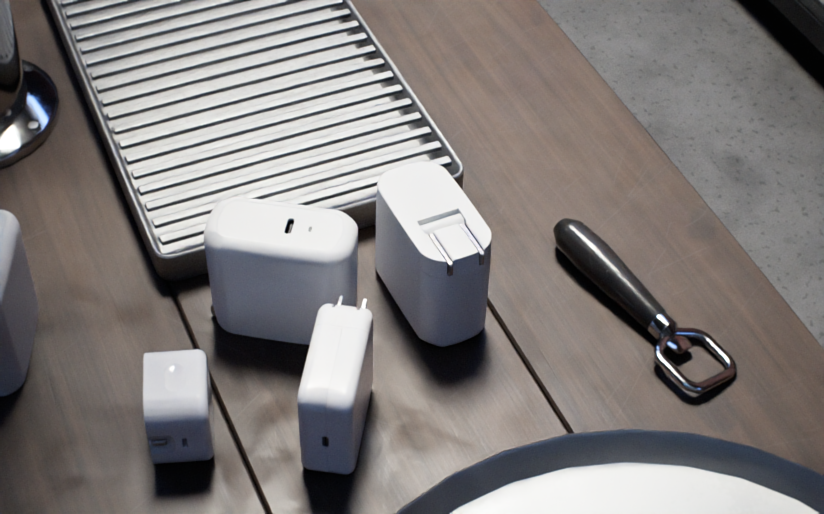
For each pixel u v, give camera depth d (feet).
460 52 3.138
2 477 2.301
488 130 2.952
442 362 2.506
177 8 3.213
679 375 2.451
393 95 2.997
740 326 2.582
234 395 2.441
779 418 2.431
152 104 2.857
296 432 2.389
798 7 8.058
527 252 2.703
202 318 2.564
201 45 2.999
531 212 2.781
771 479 2.295
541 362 2.511
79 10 3.084
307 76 2.931
